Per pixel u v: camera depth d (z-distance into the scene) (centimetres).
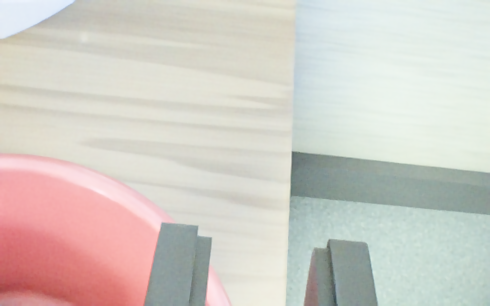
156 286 10.6
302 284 83.3
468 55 55.2
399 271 85.4
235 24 31.8
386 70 58.2
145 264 21.3
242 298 29.2
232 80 31.2
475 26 51.2
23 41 30.2
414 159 76.4
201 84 30.9
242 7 32.0
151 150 30.0
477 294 86.2
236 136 30.7
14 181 19.9
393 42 54.0
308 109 66.0
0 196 20.6
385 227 86.3
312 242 84.6
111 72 30.5
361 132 70.3
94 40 30.7
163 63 30.9
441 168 78.0
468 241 87.5
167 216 19.7
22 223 22.1
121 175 29.6
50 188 20.1
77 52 30.4
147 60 30.8
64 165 19.6
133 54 30.8
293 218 84.9
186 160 30.1
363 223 86.0
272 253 29.8
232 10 31.9
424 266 86.0
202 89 30.9
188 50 31.2
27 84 29.8
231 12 31.9
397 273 85.3
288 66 31.7
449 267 86.4
